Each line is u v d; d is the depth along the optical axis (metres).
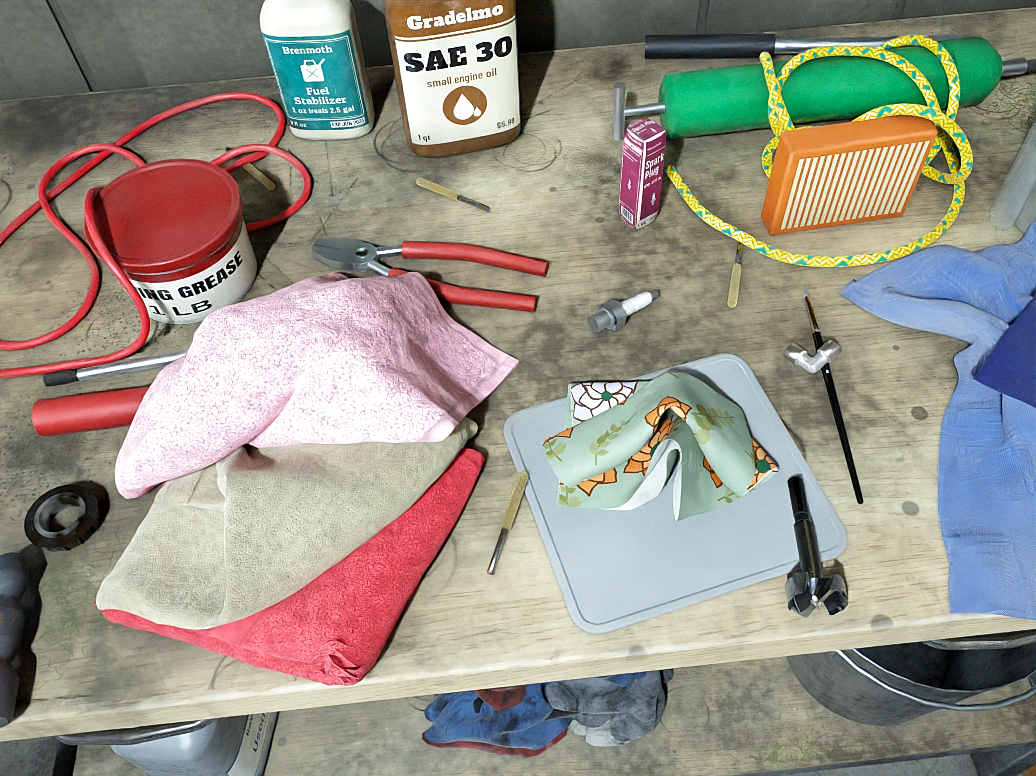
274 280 0.734
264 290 0.728
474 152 0.817
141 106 0.875
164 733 0.623
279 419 0.566
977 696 1.159
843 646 0.570
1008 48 0.878
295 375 0.560
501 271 0.731
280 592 0.517
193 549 0.559
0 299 0.733
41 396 0.674
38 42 0.851
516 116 0.799
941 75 0.783
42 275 0.747
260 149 0.812
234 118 0.859
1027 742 1.175
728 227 0.732
